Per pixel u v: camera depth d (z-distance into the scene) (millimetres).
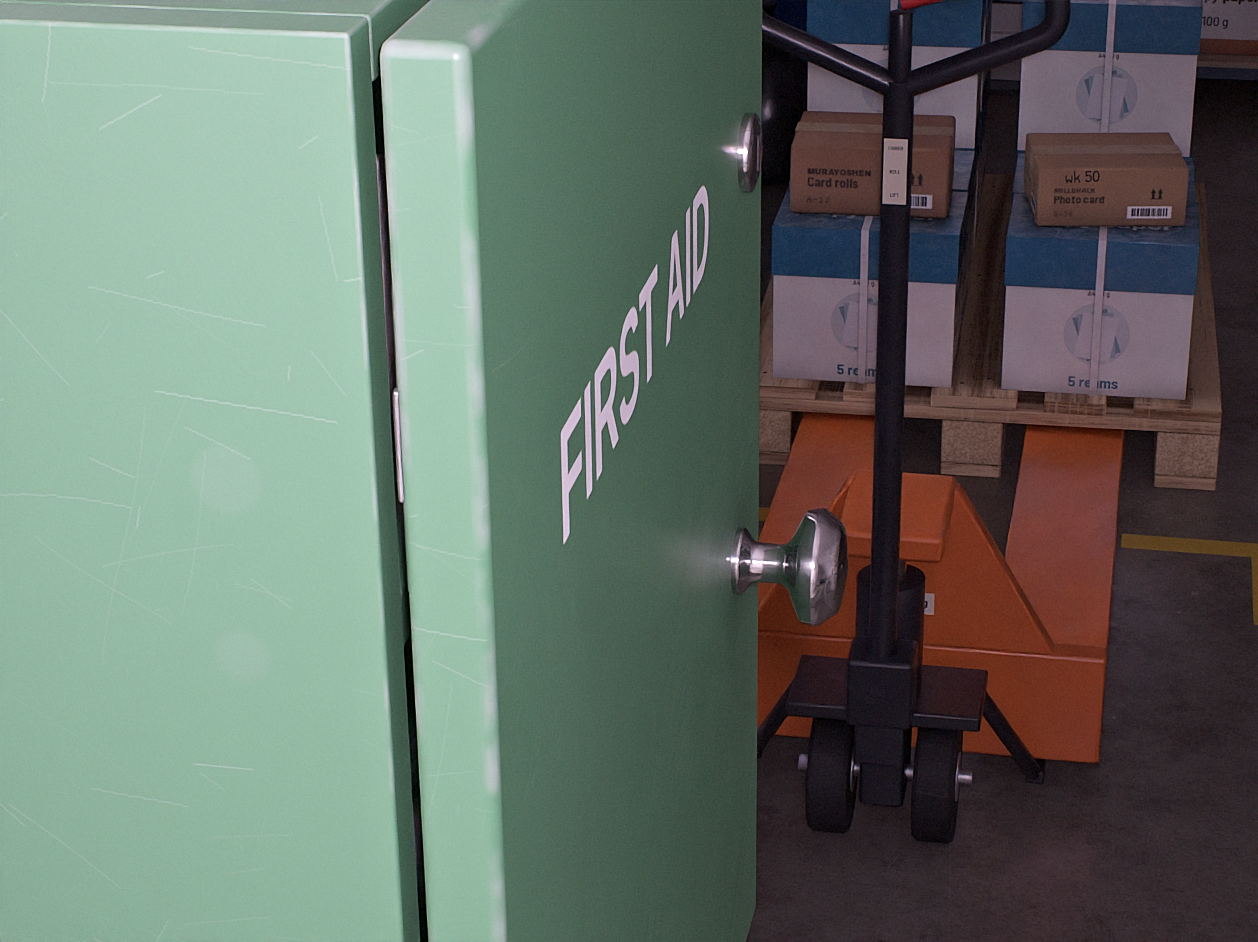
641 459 601
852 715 3141
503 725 483
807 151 4240
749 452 772
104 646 486
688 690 692
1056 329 4225
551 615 517
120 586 480
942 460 4315
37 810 505
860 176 4243
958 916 3145
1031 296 4210
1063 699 3329
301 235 443
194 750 492
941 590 3300
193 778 494
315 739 485
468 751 480
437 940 499
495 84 444
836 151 4232
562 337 510
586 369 534
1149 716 3582
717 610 732
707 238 668
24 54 440
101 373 462
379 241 452
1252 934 3103
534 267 482
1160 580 3960
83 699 492
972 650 3327
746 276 741
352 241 442
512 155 459
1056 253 4169
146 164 444
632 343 581
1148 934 3106
